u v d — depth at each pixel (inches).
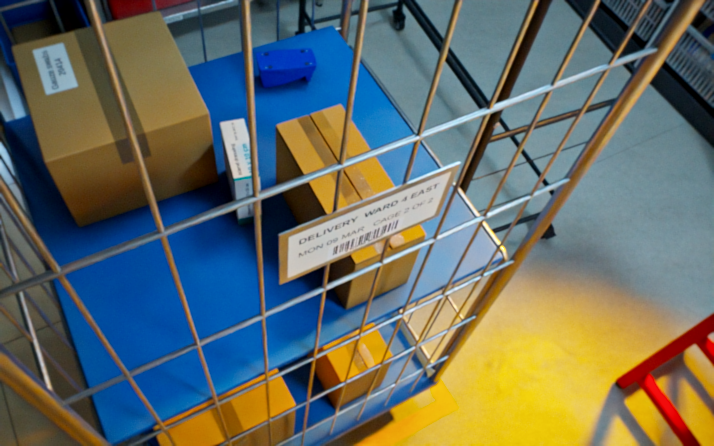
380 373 62.69
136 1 94.53
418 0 115.40
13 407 69.78
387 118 49.74
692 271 88.89
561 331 81.71
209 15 107.64
